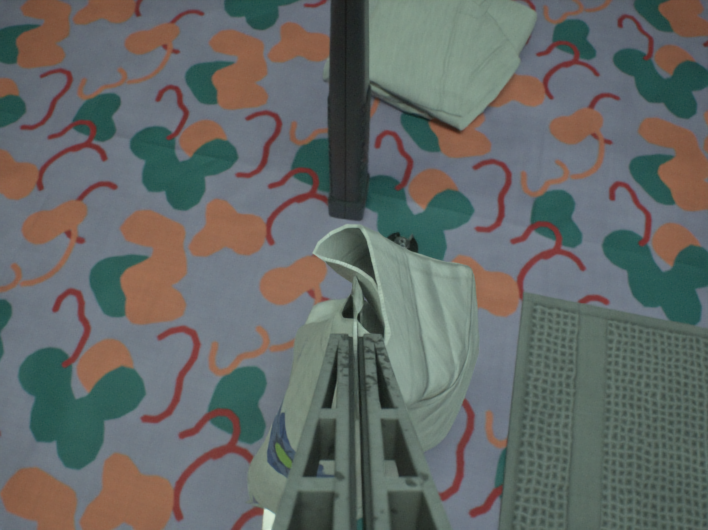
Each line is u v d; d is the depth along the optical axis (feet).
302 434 0.270
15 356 1.430
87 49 1.863
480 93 1.700
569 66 1.866
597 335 1.472
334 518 0.223
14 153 1.687
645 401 1.402
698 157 1.724
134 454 1.339
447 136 1.737
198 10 1.943
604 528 1.279
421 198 1.644
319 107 1.774
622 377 1.426
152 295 1.506
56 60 1.842
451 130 1.747
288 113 1.763
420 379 0.410
